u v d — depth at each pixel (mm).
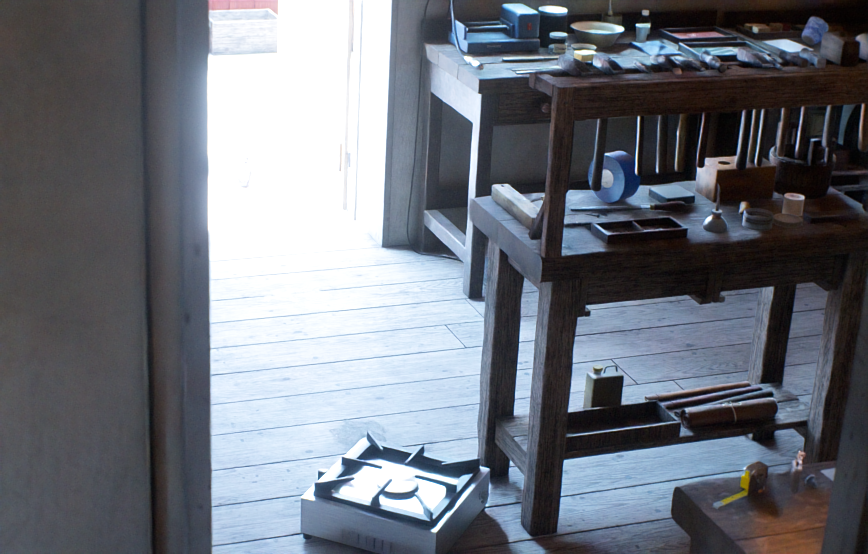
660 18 6526
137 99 1572
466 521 4452
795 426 4748
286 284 6133
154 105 1580
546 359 4260
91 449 1704
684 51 6182
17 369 1641
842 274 4505
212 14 9552
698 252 4248
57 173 1574
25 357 1638
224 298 5981
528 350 5651
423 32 6188
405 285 6168
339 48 6707
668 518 4603
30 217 1583
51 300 1624
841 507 2277
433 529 4238
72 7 1516
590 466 4872
